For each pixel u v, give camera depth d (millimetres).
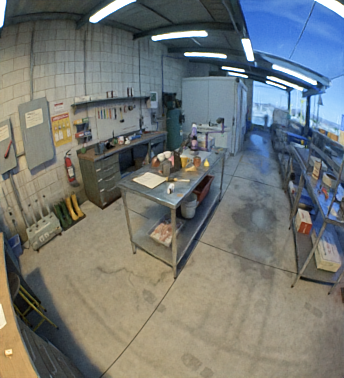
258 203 2740
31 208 1883
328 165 3133
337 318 633
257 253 1777
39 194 2007
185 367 815
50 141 1932
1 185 1326
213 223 2358
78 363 699
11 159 1364
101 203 2604
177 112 4388
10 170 1418
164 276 1620
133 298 1377
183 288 1486
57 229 2013
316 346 560
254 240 1977
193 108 5378
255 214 2468
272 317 1045
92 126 2756
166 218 2049
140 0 1522
